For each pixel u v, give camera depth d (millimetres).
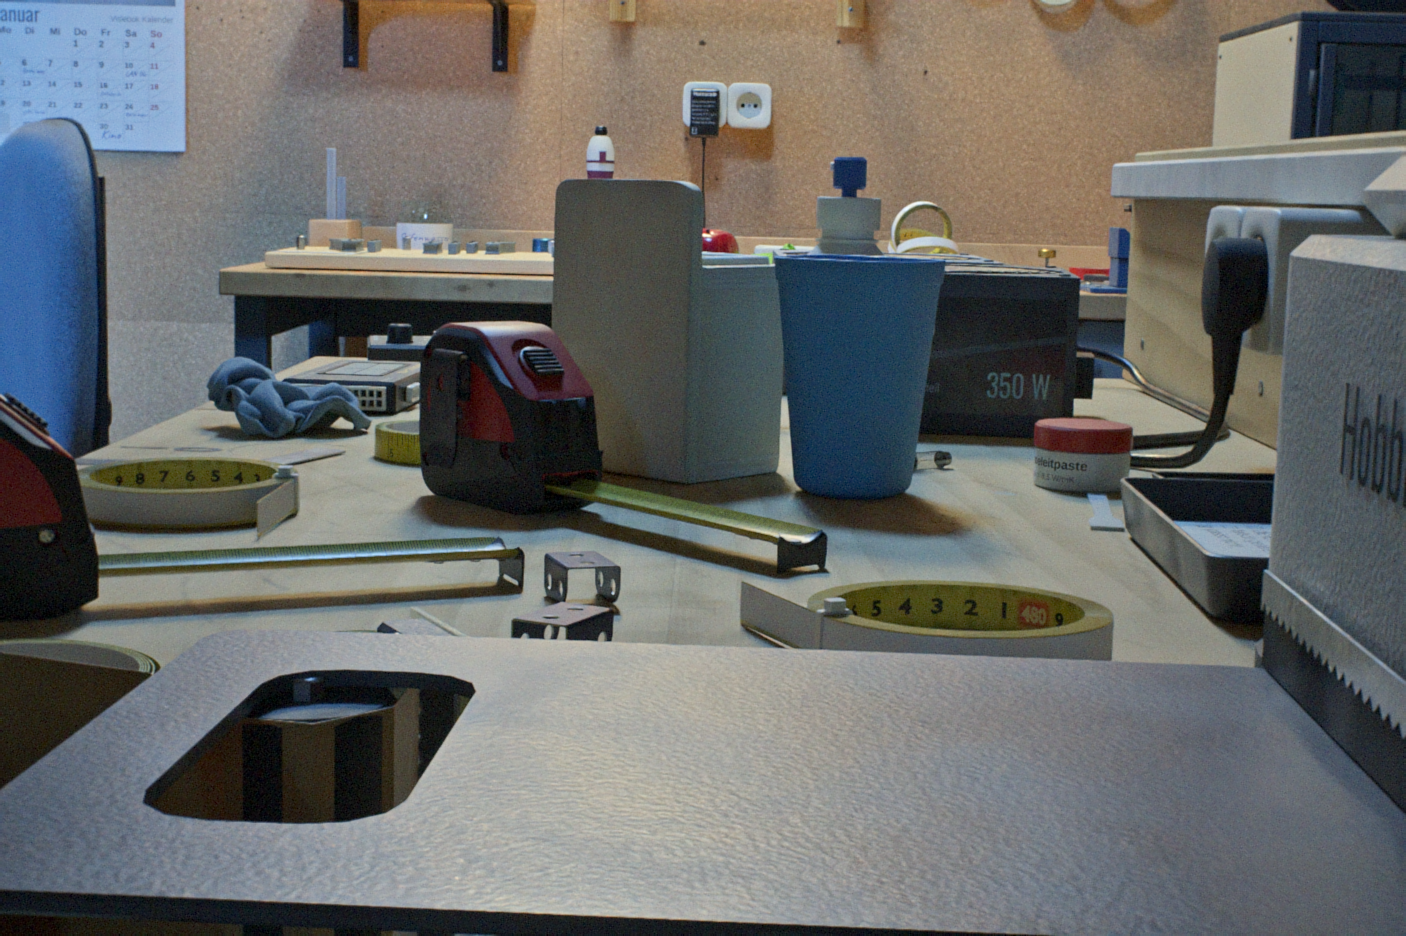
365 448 960
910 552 723
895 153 3053
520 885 202
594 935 194
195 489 733
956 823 225
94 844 210
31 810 221
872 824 224
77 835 213
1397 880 210
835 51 3033
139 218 3074
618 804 229
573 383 787
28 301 2439
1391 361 250
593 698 276
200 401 3112
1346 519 267
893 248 2864
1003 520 800
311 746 274
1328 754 258
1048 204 3062
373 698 288
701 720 266
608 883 203
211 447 949
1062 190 3059
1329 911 201
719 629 588
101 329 2340
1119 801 235
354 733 279
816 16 3026
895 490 842
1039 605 585
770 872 207
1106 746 259
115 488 732
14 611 572
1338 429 273
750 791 235
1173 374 1280
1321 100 2470
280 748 275
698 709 271
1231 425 1135
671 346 865
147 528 728
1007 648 520
